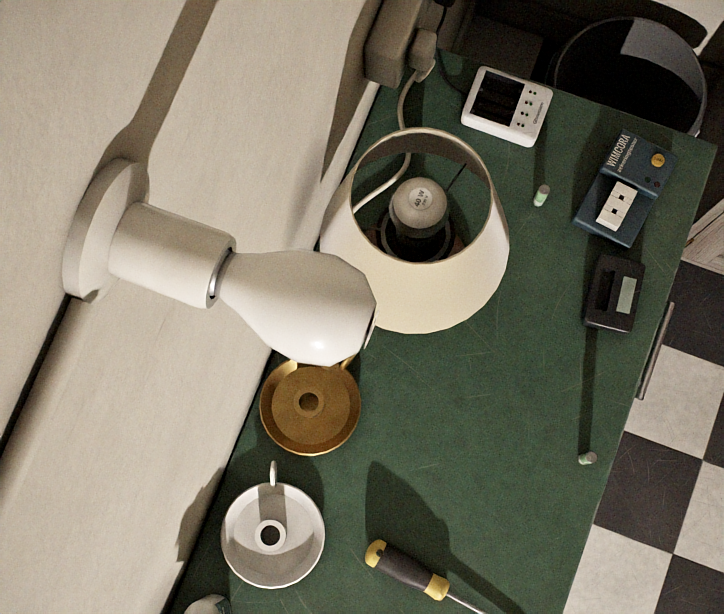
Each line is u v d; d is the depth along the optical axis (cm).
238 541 118.7
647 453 205.0
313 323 49.0
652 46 197.7
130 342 65.1
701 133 209.6
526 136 125.2
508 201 126.7
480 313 124.0
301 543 118.6
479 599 117.6
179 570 115.8
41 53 39.7
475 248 94.1
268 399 121.4
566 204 126.6
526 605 117.5
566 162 127.7
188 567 118.5
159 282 50.9
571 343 123.3
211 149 67.1
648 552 201.3
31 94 40.1
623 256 125.3
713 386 207.5
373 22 109.0
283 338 49.8
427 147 107.1
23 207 43.0
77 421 60.5
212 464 111.5
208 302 51.8
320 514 118.1
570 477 120.2
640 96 212.8
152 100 53.3
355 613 117.4
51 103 42.1
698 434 205.7
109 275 52.1
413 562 115.9
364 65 112.5
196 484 106.5
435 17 162.5
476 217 126.3
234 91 67.4
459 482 120.2
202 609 107.1
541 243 125.7
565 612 199.2
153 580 102.5
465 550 118.7
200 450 101.7
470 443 121.0
